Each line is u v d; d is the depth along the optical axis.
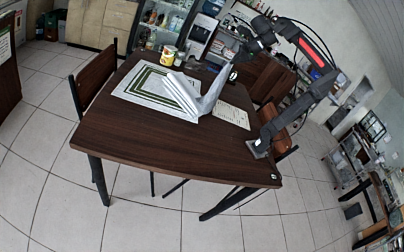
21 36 1.085
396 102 2.662
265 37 0.499
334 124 4.455
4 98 0.617
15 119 0.759
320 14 1.982
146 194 1.070
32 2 0.911
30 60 1.186
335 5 1.783
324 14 1.965
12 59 0.588
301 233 1.351
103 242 0.702
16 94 0.788
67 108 1.167
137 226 0.884
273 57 2.187
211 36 2.194
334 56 2.536
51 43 1.584
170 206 1.089
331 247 1.321
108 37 1.739
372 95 3.166
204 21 1.938
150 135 0.519
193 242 0.964
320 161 2.662
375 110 3.475
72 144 0.365
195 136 0.608
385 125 2.852
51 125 0.981
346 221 1.793
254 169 0.624
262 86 2.565
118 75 0.647
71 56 1.623
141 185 1.099
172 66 0.906
